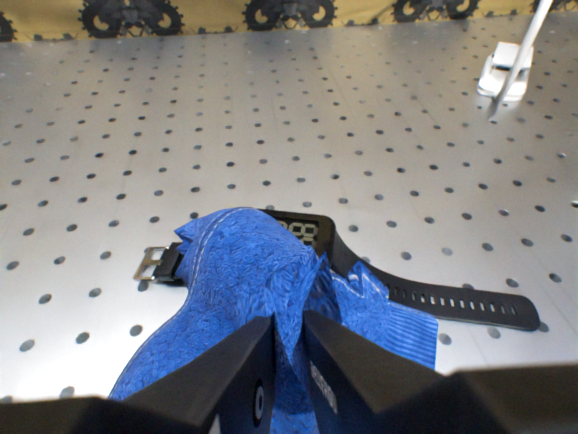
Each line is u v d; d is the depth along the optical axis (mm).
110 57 409
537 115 321
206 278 111
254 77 375
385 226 230
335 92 353
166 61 402
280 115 324
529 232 226
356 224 231
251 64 397
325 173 267
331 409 65
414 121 316
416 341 168
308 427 93
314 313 91
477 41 437
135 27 443
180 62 401
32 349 176
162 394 51
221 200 247
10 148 289
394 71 384
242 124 313
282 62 401
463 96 345
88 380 165
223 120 318
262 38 449
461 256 213
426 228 229
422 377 51
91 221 234
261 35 455
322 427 75
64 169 271
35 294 197
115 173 267
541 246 218
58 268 208
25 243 221
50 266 209
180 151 286
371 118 319
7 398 163
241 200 247
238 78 374
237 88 359
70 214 238
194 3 433
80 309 190
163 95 349
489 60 376
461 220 233
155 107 334
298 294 92
